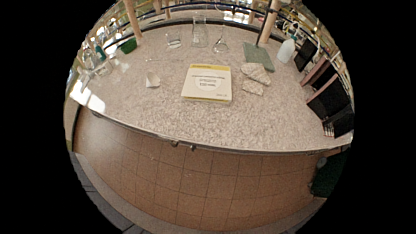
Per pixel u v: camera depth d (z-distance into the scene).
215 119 0.245
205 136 0.229
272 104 0.269
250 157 1.012
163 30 0.506
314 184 0.585
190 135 0.228
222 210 0.754
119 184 0.746
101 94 0.278
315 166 0.857
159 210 0.698
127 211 0.458
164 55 0.352
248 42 0.422
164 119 0.242
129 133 1.065
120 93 0.275
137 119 0.239
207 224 0.657
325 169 0.556
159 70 0.313
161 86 0.283
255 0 0.382
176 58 0.339
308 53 0.253
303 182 0.787
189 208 0.757
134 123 0.233
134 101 0.261
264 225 0.569
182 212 0.724
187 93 0.243
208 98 0.241
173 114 0.248
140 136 1.062
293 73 0.350
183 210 0.738
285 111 0.261
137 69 0.323
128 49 0.370
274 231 0.348
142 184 0.822
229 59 0.341
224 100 0.243
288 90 0.298
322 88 0.180
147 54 0.366
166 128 0.233
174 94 0.271
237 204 0.783
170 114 0.247
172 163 0.968
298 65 0.364
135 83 0.291
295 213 0.521
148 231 0.317
